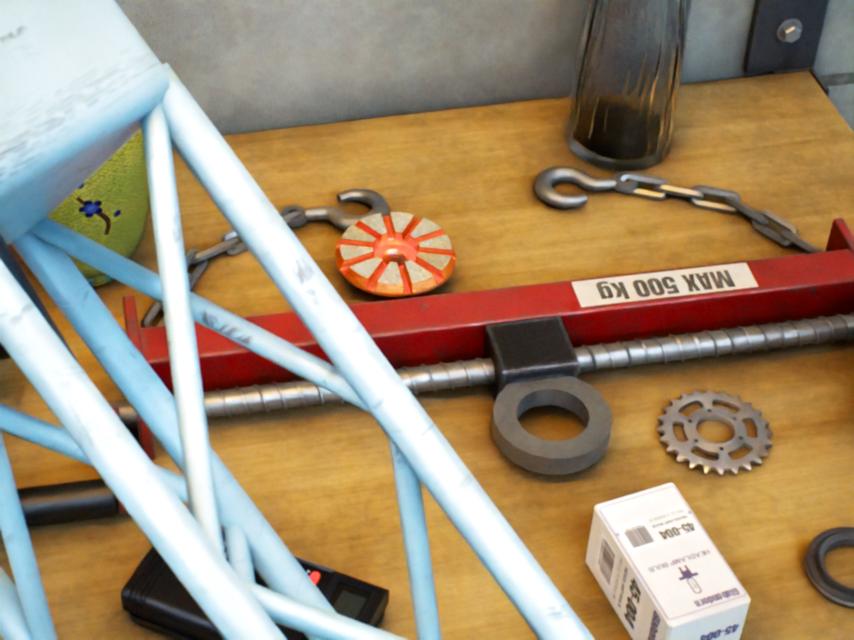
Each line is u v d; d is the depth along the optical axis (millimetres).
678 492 946
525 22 1269
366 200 1197
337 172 1230
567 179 1226
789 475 1026
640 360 1070
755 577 966
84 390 358
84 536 969
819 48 1356
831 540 979
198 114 411
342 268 1117
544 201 1208
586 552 976
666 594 892
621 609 934
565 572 964
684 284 1101
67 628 921
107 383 1062
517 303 1082
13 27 382
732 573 904
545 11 1267
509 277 1152
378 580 955
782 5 1307
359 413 1051
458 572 961
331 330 413
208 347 1040
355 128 1271
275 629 364
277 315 1064
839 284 1111
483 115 1289
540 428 1048
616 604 939
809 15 1320
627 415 1059
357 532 980
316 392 1031
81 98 386
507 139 1268
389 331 1058
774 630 938
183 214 1188
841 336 1095
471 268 1157
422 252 1124
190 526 361
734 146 1274
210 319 436
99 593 939
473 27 1261
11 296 356
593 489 1012
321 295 412
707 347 1076
